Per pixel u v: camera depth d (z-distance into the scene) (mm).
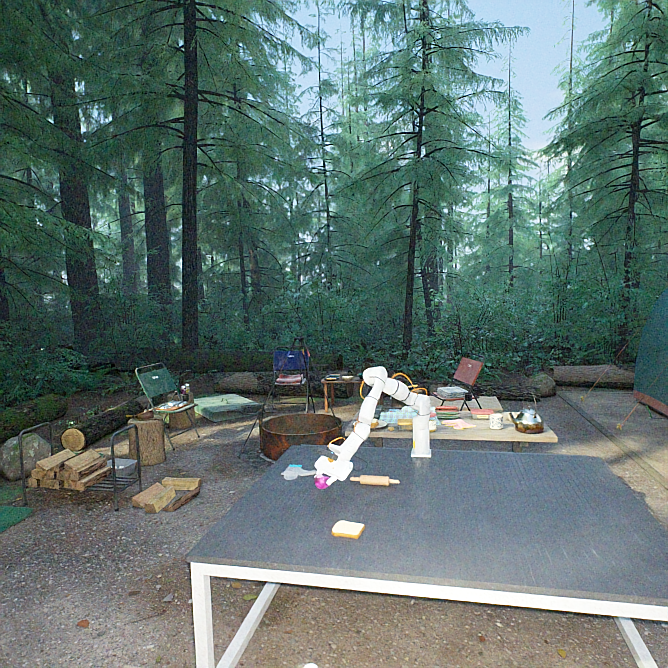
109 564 3239
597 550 1764
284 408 7444
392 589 1673
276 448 5097
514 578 1610
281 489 2392
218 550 1839
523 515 2049
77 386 9173
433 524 1993
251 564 1763
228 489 4423
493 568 1670
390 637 2486
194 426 6043
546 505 2135
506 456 2763
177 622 2642
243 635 2204
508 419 3654
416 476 2507
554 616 2605
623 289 9708
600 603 1536
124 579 3056
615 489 2280
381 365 10908
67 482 4115
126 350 11766
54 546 3500
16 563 3287
